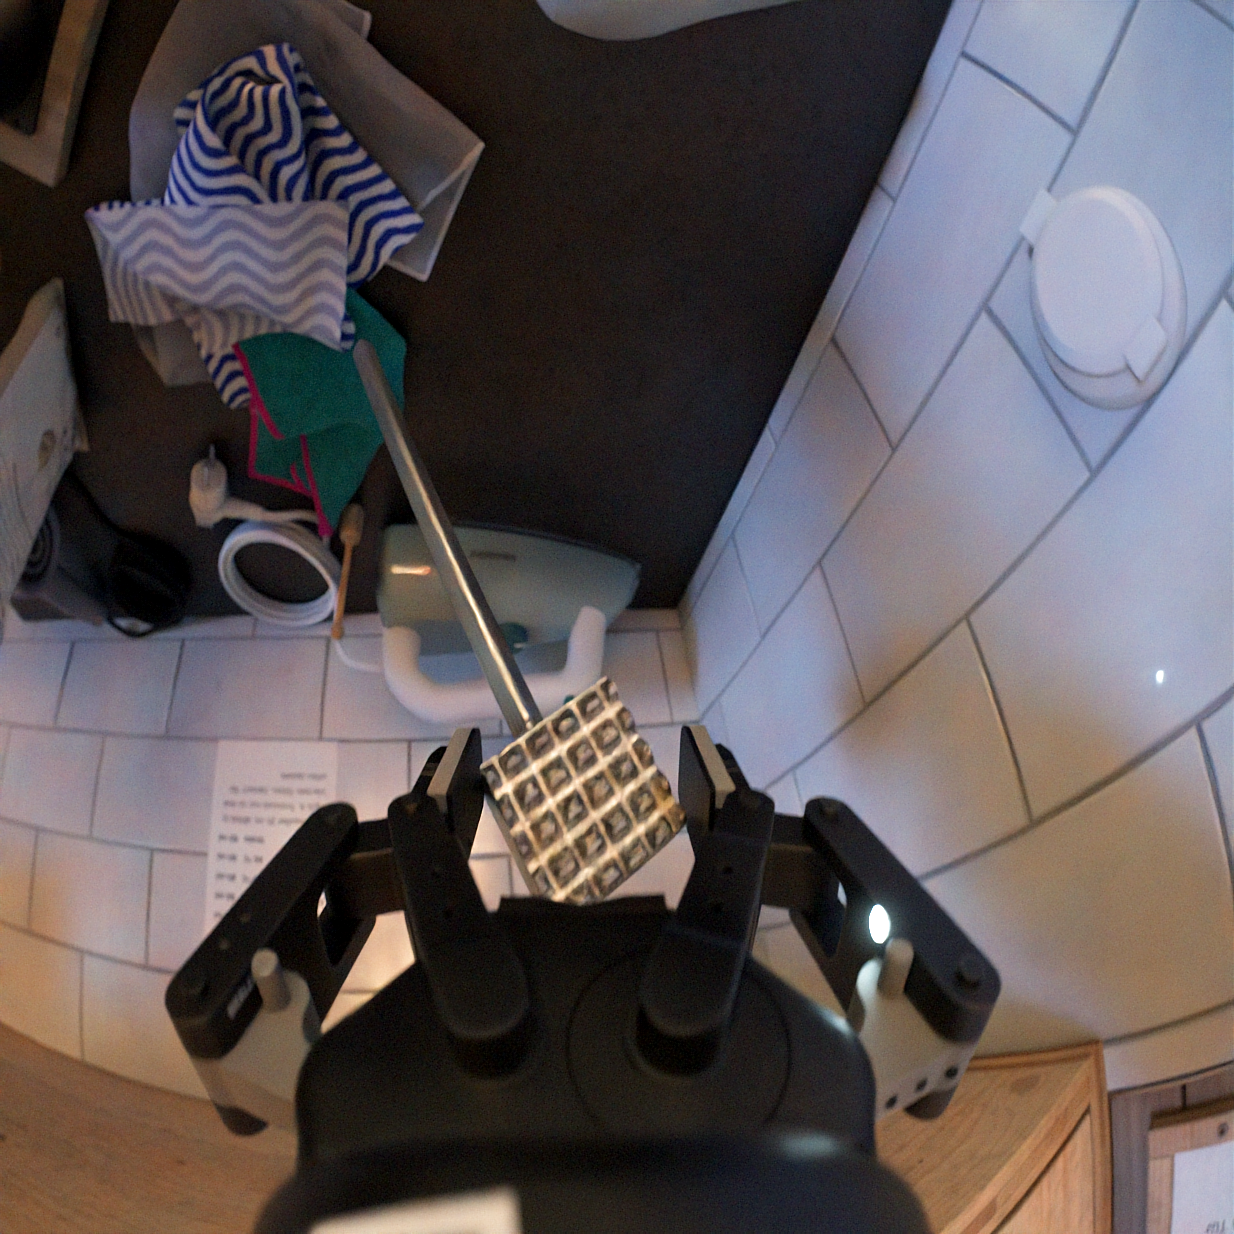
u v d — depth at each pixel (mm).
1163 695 124
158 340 230
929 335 251
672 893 496
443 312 312
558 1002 65
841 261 320
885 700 305
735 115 239
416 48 186
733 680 511
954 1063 55
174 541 394
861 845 92
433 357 336
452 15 178
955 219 215
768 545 445
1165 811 117
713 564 553
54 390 202
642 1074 54
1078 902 157
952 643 250
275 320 259
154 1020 300
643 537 532
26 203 130
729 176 269
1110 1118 109
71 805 346
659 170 263
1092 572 161
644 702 585
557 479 451
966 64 174
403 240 262
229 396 294
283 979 63
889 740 300
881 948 74
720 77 221
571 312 331
